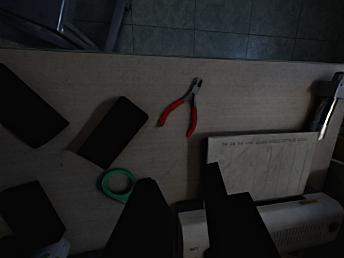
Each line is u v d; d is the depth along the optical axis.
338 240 0.377
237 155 0.274
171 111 0.266
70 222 0.283
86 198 0.277
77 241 0.295
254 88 0.284
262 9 0.972
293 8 1.007
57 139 0.242
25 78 0.215
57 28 0.339
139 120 0.235
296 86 0.300
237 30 0.975
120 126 0.232
